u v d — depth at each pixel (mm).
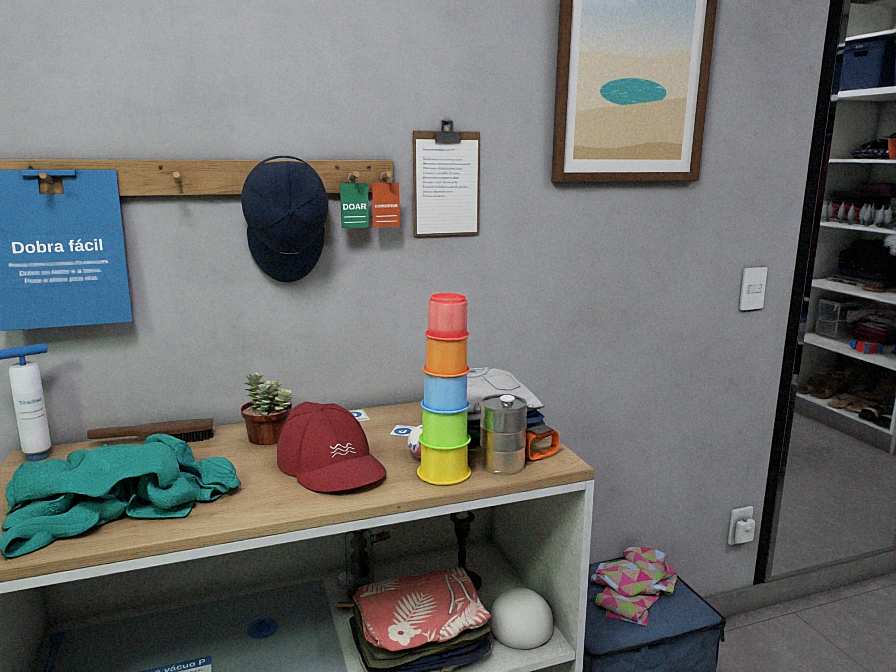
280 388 1558
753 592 2252
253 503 1179
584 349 1812
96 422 1441
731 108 1788
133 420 1465
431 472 1253
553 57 1590
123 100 1317
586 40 1591
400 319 1616
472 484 1252
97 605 1514
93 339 1400
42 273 1308
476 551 1769
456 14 1491
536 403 1429
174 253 1413
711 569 2176
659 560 1928
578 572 1375
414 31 1470
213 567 1585
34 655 1365
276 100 1409
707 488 2085
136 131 1337
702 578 2172
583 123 1642
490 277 1669
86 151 1316
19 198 1276
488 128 1577
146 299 1416
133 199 1363
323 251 1516
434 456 1243
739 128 1811
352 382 1613
